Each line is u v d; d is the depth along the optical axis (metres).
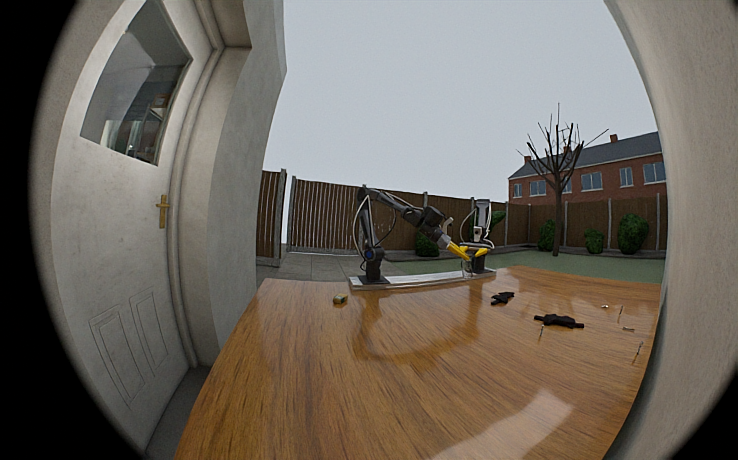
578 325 0.435
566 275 1.023
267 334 0.390
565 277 0.986
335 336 0.465
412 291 0.900
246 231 1.502
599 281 0.796
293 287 0.759
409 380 0.320
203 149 0.821
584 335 0.380
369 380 0.311
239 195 1.302
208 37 0.681
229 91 0.895
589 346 0.322
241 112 1.104
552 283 0.915
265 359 0.295
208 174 0.830
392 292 0.871
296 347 0.375
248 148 1.386
